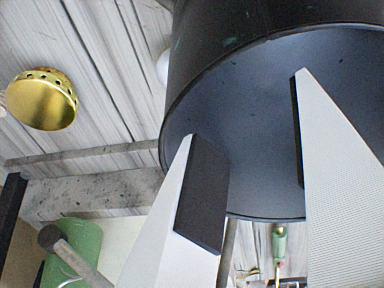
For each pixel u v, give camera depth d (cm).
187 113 15.5
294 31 7.2
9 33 29.6
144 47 31.1
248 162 16.6
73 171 45.4
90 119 39.3
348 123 5.6
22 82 30.3
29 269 58.2
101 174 45.0
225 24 8.9
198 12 10.6
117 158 42.6
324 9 7.5
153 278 7.1
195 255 8.1
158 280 7.1
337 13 7.4
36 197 45.2
